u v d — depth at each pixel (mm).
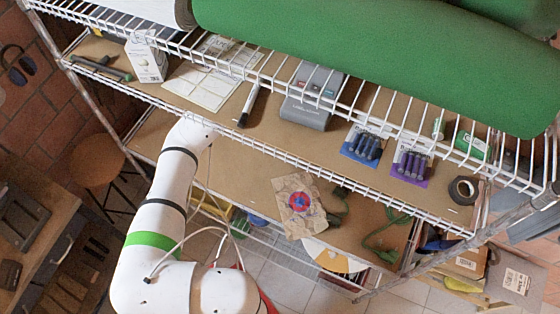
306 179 1243
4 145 1323
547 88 381
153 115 1382
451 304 1804
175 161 834
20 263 1105
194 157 877
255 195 1213
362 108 785
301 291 1856
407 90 476
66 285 1686
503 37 397
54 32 1257
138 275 600
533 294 1351
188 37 900
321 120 728
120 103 2001
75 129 1728
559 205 877
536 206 467
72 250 1803
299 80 778
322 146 734
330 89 765
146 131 1343
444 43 408
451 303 1807
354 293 1850
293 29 468
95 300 1672
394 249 1118
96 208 2079
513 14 463
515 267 1415
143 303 584
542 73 381
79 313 1632
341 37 449
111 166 1538
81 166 1536
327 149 730
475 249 1490
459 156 724
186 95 797
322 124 726
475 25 405
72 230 1307
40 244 1165
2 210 1189
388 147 734
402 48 427
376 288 1373
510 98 403
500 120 435
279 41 497
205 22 528
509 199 1066
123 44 879
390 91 811
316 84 772
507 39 395
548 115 393
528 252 1425
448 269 1504
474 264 1455
